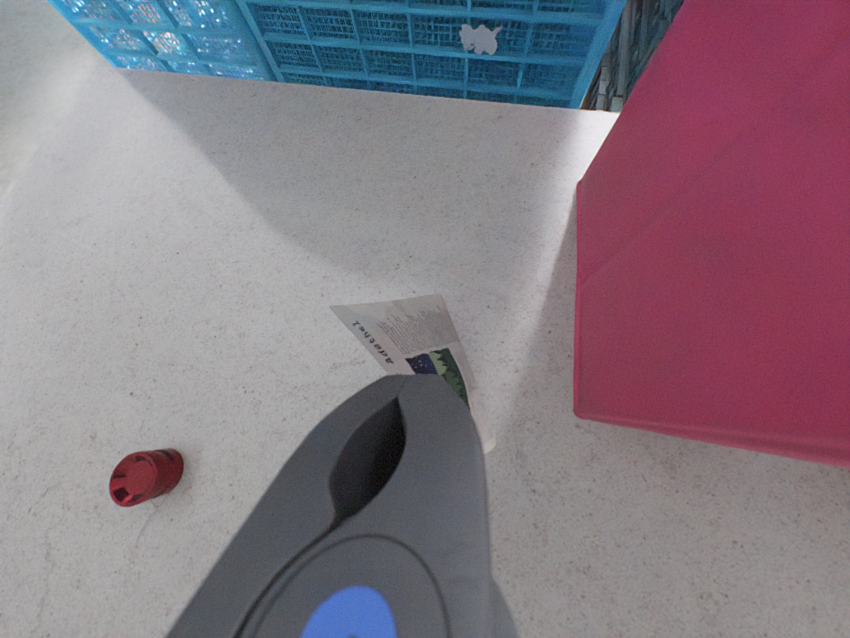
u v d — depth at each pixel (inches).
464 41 18.43
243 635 2.06
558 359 11.01
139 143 15.95
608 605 8.83
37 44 67.91
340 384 11.36
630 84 34.20
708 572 8.88
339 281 12.64
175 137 15.88
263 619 2.13
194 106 16.47
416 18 31.18
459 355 9.44
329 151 14.78
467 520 2.61
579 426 10.30
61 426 11.71
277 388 11.50
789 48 4.38
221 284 13.03
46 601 9.98
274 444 10.90
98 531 10.49
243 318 12.48
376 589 2.22
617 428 10.19
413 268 12.55
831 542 8.86
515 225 12.78
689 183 6.27
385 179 14.02
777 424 4.05
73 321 13.06
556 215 12.77
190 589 9.77
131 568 10.08
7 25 71.09
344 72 22.43
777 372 4.13
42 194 15.41
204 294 12.95
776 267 4.27
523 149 13.92
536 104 25.79
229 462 10.83
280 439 10.93
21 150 58.04
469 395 8.87
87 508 10.74
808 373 3.77
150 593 9.82
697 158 6.04
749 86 5.03
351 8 18.21
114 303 13.17
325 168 14.49
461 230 12.91
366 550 2.47
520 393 10.76
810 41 4.13
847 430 3.33
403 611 2.08
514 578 9.19
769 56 4.69
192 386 11.78
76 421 11.72
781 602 8.56
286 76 24.03
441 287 12.20
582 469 9.91
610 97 37.77
